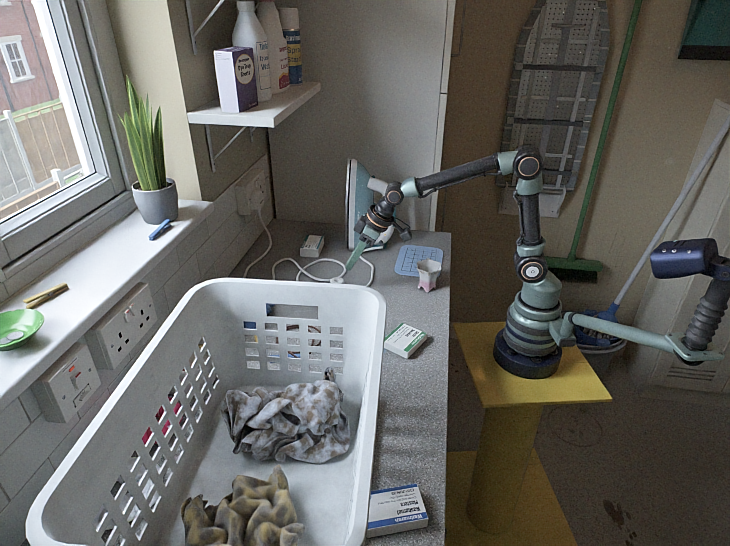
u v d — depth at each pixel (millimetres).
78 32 937
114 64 1023
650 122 1900
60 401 719
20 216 866
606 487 1820
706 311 694
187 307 844
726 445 1992
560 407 2159
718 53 1695
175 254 1071
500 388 1242
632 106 1881
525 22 1773
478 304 2450
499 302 2425
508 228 2217
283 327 934
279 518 692
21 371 669
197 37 1095
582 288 2313
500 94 1933
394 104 1456
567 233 2185
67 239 939
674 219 2048
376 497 764
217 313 921
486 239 2262
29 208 887
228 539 675
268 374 982
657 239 1934
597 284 2291
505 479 1499
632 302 2310
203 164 1176
